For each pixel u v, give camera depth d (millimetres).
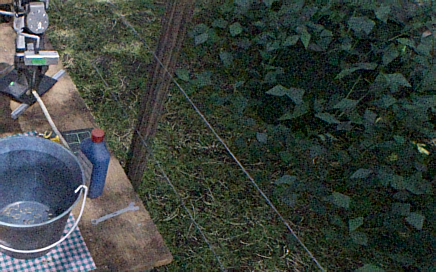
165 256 1174
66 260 1157
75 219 1242
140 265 1155
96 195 1272
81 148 1178
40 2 978
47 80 1586
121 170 1361
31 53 1018
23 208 1251
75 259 1160
